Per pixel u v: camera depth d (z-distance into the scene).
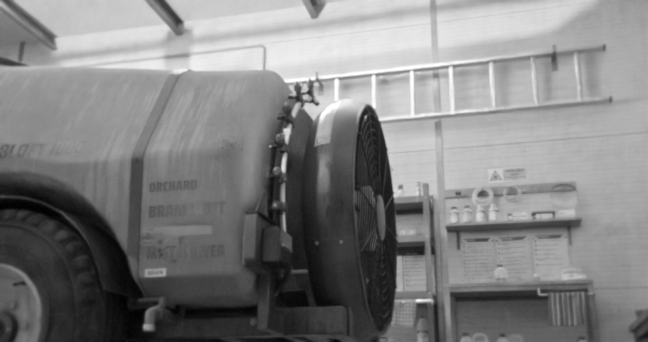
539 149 4.973
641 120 4.867
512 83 5.171
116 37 6.183
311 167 2.394
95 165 2.377
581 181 4.837
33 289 2.299
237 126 2.354
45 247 2.321
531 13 5.303
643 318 3.909
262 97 2.481
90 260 2.309
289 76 5.645
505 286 4.363
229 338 2.500
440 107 5.246
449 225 4.789
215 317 2.406
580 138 4.928
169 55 5.957
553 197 4.849
